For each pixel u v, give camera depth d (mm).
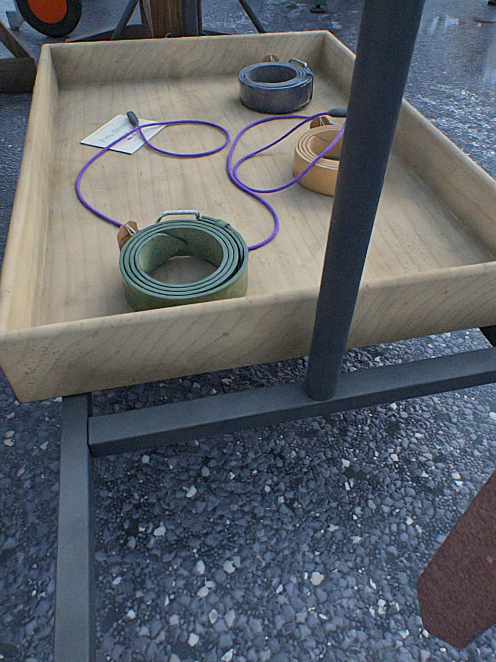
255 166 623
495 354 429
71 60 772
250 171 614
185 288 406
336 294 312
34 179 502
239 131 691
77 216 538
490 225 498
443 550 229
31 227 457
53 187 579
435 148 570
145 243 443
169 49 792
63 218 535
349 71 757
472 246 514
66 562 305
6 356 344
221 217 542
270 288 462
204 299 405
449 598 237
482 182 500
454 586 230
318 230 529
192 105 750
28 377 363
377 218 547
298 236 521
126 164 620
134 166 617
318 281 471
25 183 474
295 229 529
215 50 808
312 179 573
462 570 220
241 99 749
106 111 729
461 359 424
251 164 627
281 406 387
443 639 255
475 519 200
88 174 601
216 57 816
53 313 434
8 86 1119
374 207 271
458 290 404
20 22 1446
